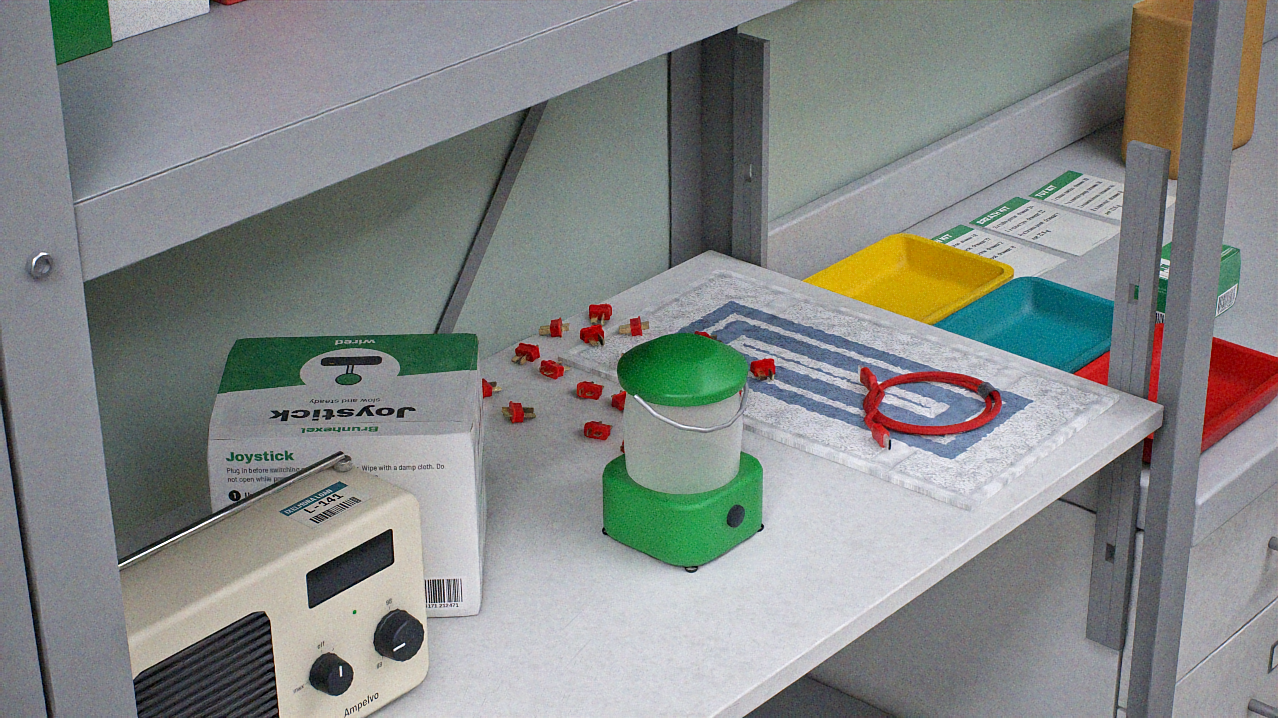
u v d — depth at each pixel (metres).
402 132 0.962
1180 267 1.581
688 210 1.846
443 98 0.974
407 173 1.608
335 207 1.567
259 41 0.999
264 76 0.961
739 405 1.425
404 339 1.440
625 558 1.444
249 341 1.440
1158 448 1.644
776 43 1.876
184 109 0.929
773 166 1.920
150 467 1.510
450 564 1.370
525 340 1.709
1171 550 1.634
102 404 1.465
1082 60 2.243
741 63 1.765
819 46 1.920
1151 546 1.677
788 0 1.130
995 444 1.556
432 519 1.357
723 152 1.822
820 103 1.944
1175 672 1.701
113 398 1.471
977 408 1.601
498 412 1.612
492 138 1.661
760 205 1.801
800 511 1.491
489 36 1.001
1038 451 1.547
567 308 1.777
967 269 1.949
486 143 1.658
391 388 1.384
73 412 0.873
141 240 0.877
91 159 0.884
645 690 1.320
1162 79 2.126
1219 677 1.845
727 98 1.800
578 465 1.546
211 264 1.499
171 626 1.160
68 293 0.855
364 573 1.255
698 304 1.749
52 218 0.840
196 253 1.487
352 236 1.586
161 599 1.174
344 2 1.044
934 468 1.529
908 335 1.700
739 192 1.811
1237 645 1.853
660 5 1.061
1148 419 1.598
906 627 1.874
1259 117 2.296
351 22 1.019
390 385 1.387
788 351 1.679
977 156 2.116
